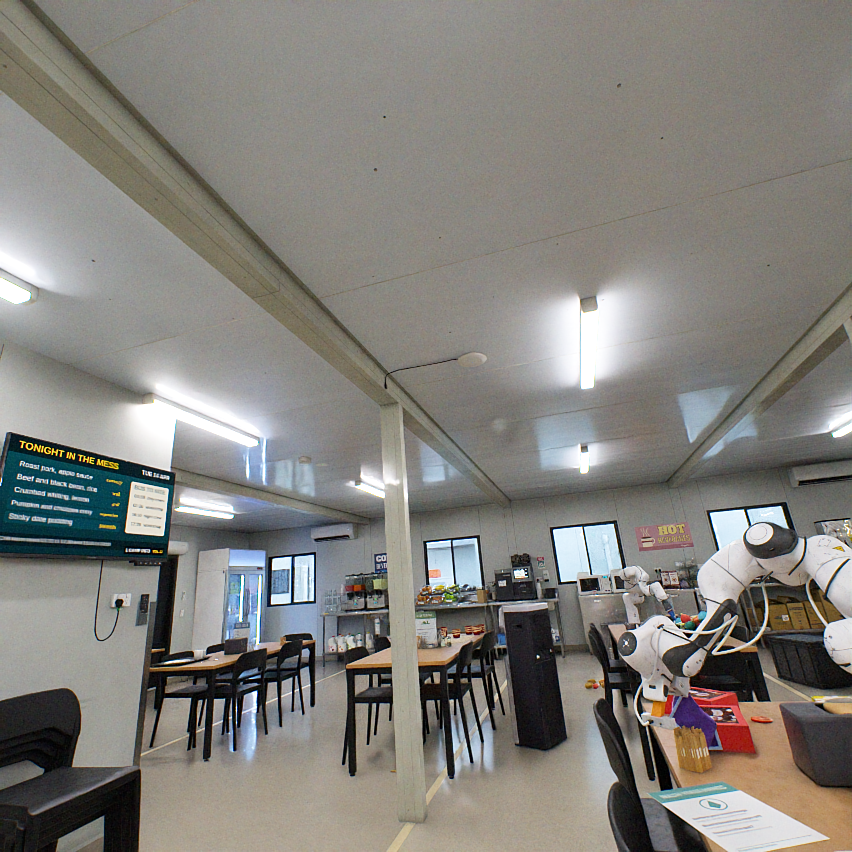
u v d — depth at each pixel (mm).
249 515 8336
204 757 3966
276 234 1939
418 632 4345
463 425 4490
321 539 9872
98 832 2550
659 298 2629
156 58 1283
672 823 1560
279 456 4994
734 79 1464
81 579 2685
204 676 8583
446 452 4854
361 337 2780
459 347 2993
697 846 1420
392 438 3372
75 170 1587
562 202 1894
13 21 1112
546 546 8655
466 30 1276
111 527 2815
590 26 1290
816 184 1909
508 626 3967
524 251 2161
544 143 1628
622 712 4367
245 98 1403
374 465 5670
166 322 2478
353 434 4487
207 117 1449
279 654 5042
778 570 1221
